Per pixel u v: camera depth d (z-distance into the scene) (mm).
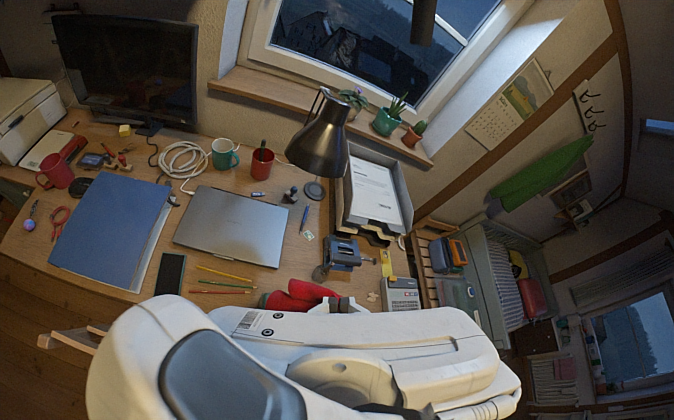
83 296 630
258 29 564
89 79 317
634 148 597
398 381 74
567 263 1701
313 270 630
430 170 999
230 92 594
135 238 384
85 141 427
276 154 825
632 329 801
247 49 638
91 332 257
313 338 110
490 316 1072
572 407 982
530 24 413
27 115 243
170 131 644
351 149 798
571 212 1274
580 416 811
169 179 549
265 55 656
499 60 570
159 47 327
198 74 542
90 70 297
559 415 1042
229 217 573
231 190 646
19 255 195
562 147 719
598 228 1392
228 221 565
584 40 313
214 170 654
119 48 288
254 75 684
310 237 688
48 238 270
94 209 349
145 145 564
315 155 347
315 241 689
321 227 730
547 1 321
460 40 592
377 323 125
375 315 135
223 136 787
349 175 663
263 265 549
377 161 855
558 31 333
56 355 395
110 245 341
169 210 510
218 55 502
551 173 778
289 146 370
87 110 498
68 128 423
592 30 269
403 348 100
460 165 959
